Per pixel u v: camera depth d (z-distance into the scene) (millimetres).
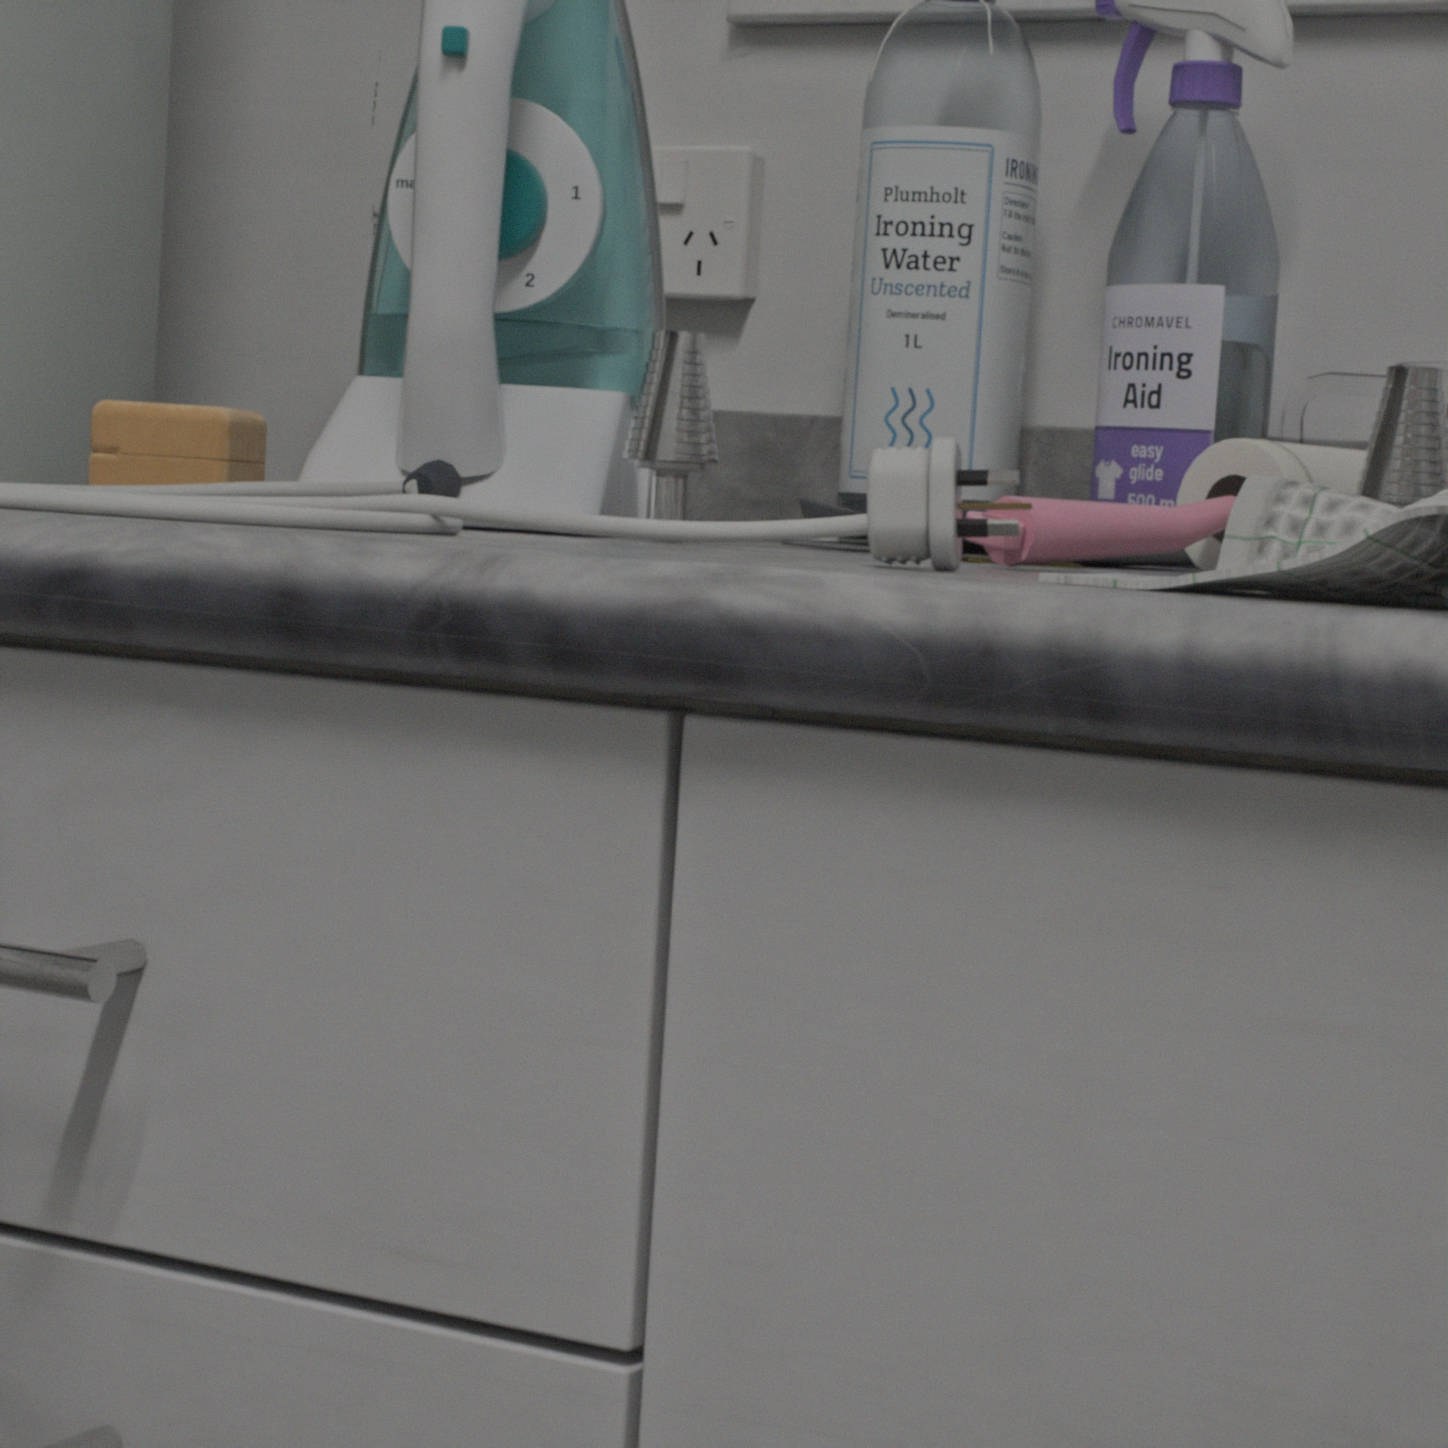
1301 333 1362
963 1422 718
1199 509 1003
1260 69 1366
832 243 1466
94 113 1320
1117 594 685
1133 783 693
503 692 779
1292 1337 681
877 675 698
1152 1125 694
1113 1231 699
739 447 1468
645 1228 761
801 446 1453
